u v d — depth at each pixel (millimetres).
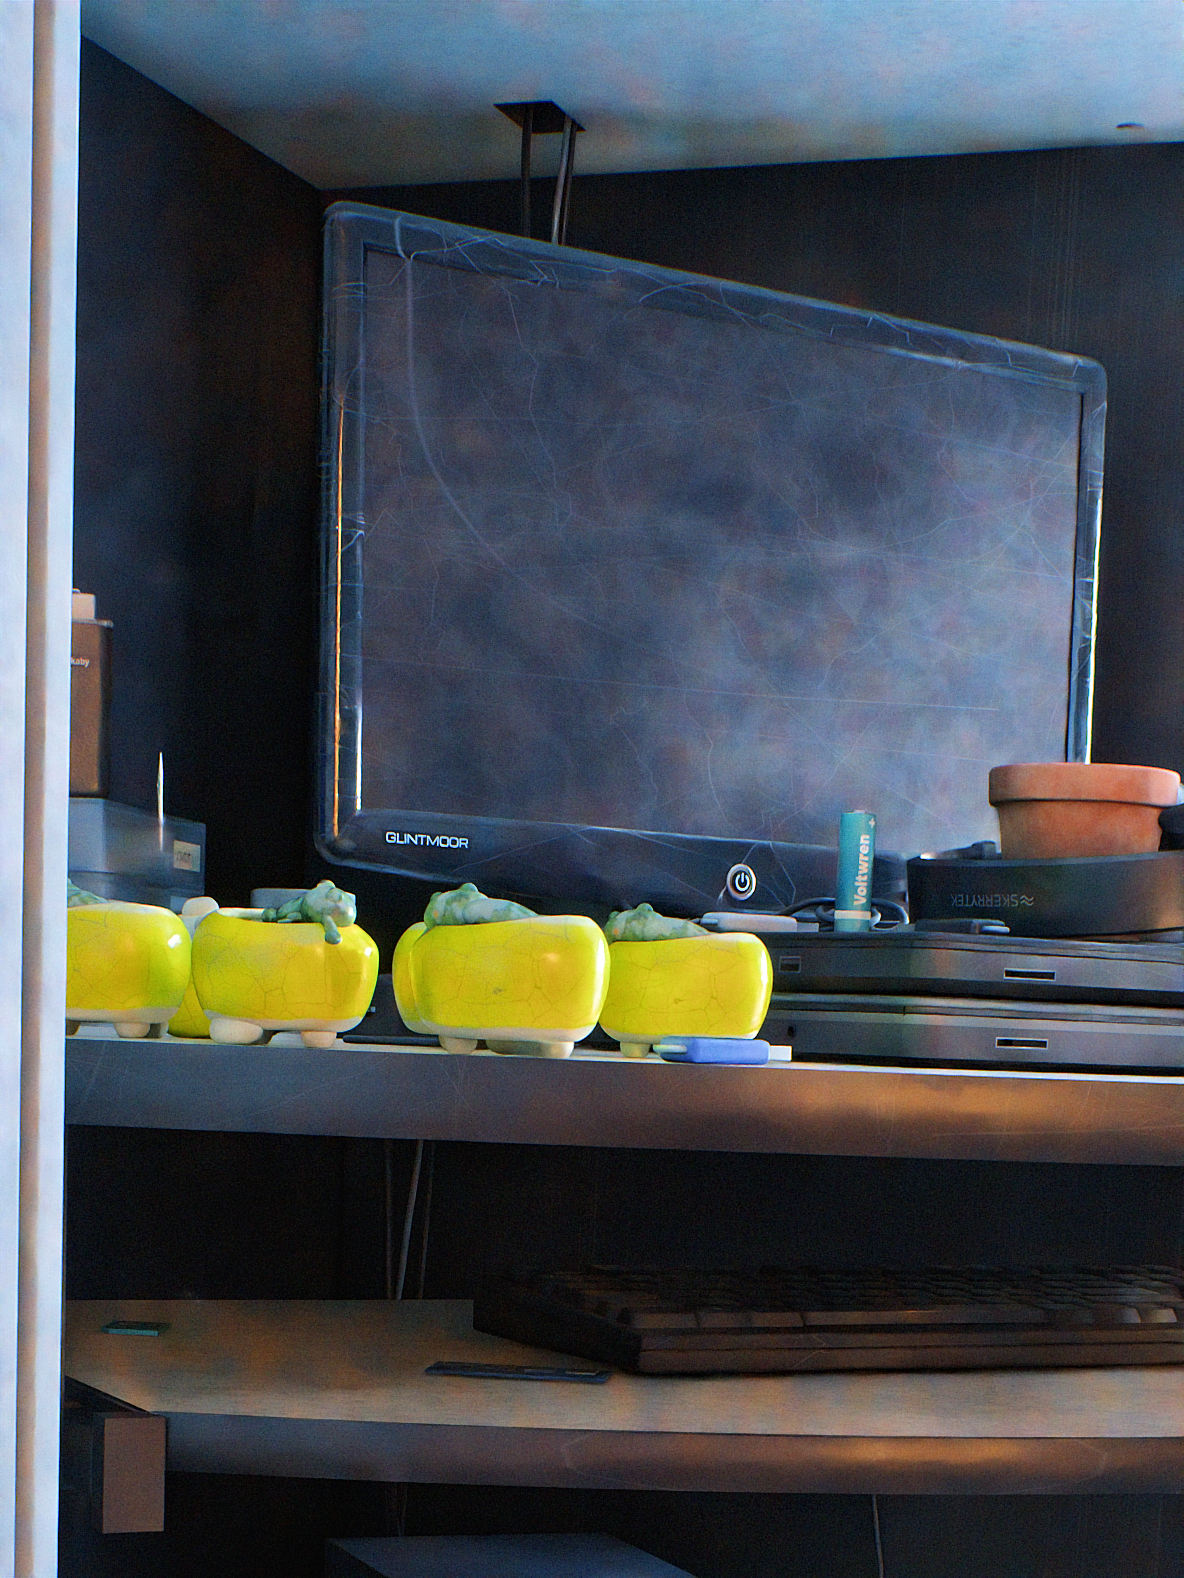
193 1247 1744
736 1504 1871
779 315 1511
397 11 1564
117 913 1015
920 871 1281
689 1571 1887
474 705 1446
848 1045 1158
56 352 460
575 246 1860
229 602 1846
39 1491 488
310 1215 1893
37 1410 485
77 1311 1306
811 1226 1830
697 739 1518
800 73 1638
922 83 1646
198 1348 1185
